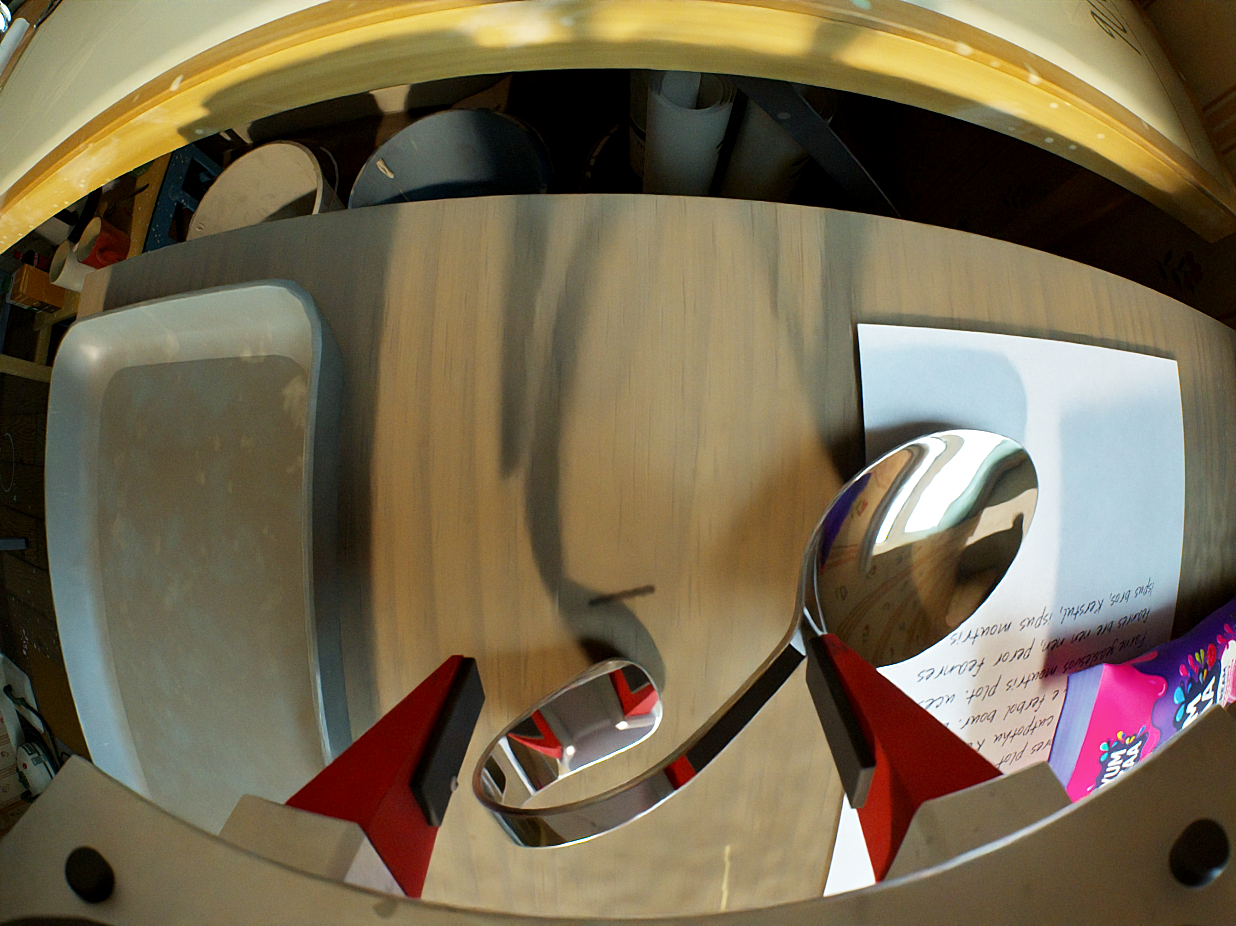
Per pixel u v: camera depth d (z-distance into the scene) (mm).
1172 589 111
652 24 143
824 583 103
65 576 99
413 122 696
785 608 114
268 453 113
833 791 111
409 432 117
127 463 114
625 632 114
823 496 115
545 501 116
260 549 112
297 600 111
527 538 115
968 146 503
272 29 126
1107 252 311
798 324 118
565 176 948
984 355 116
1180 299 230
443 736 75
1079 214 253
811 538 101
